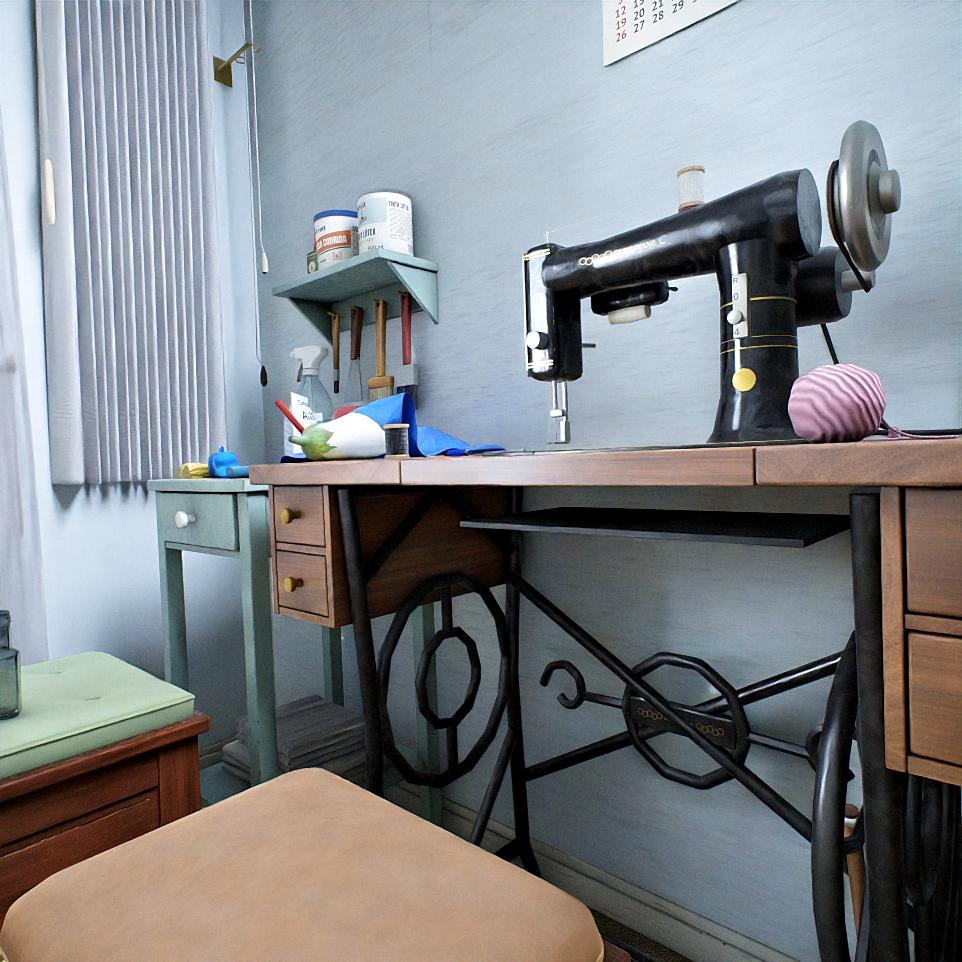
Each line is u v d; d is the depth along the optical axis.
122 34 1.379
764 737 0.822
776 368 0.623
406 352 1.293
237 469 1.048
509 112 1.144
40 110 1.344
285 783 0.641
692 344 0.942
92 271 1.383
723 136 0.899
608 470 0.533
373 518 0.894
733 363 0.640
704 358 0.931
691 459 0.485
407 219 1.239
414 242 1.322
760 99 0.864
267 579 1.014
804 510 0.852
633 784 1.042
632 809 1.046
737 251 0.627
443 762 1.338
